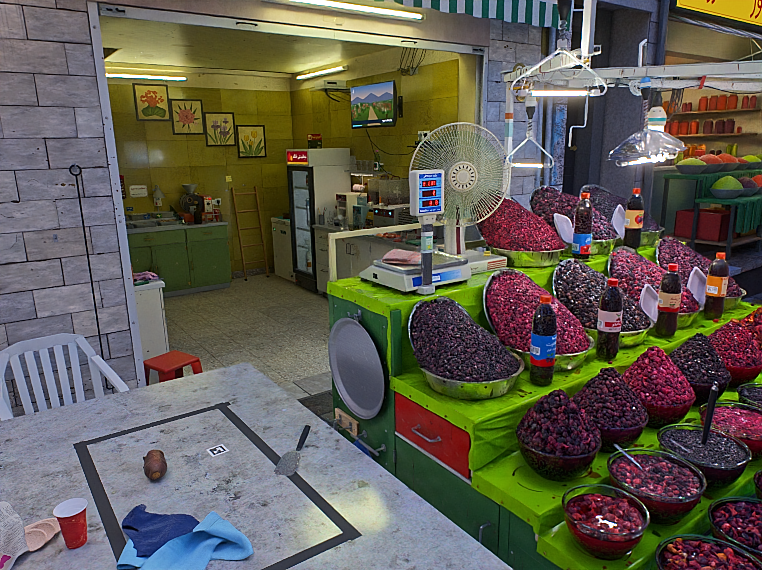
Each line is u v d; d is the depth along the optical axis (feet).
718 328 8.662
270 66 23.297
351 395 7.804
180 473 5.920
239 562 4.635
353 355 7.569
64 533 4.768
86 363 10.681
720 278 8.677
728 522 5.310
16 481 5.828
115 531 5.037
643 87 7.750
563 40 4.918
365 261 19.313
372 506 5.324
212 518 4.955
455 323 6.682
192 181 24.269
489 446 6.002
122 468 6.032
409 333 6.712
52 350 10.300
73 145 9.870
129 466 6.068
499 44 15.100
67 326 10.368
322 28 12.161
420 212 6.781
